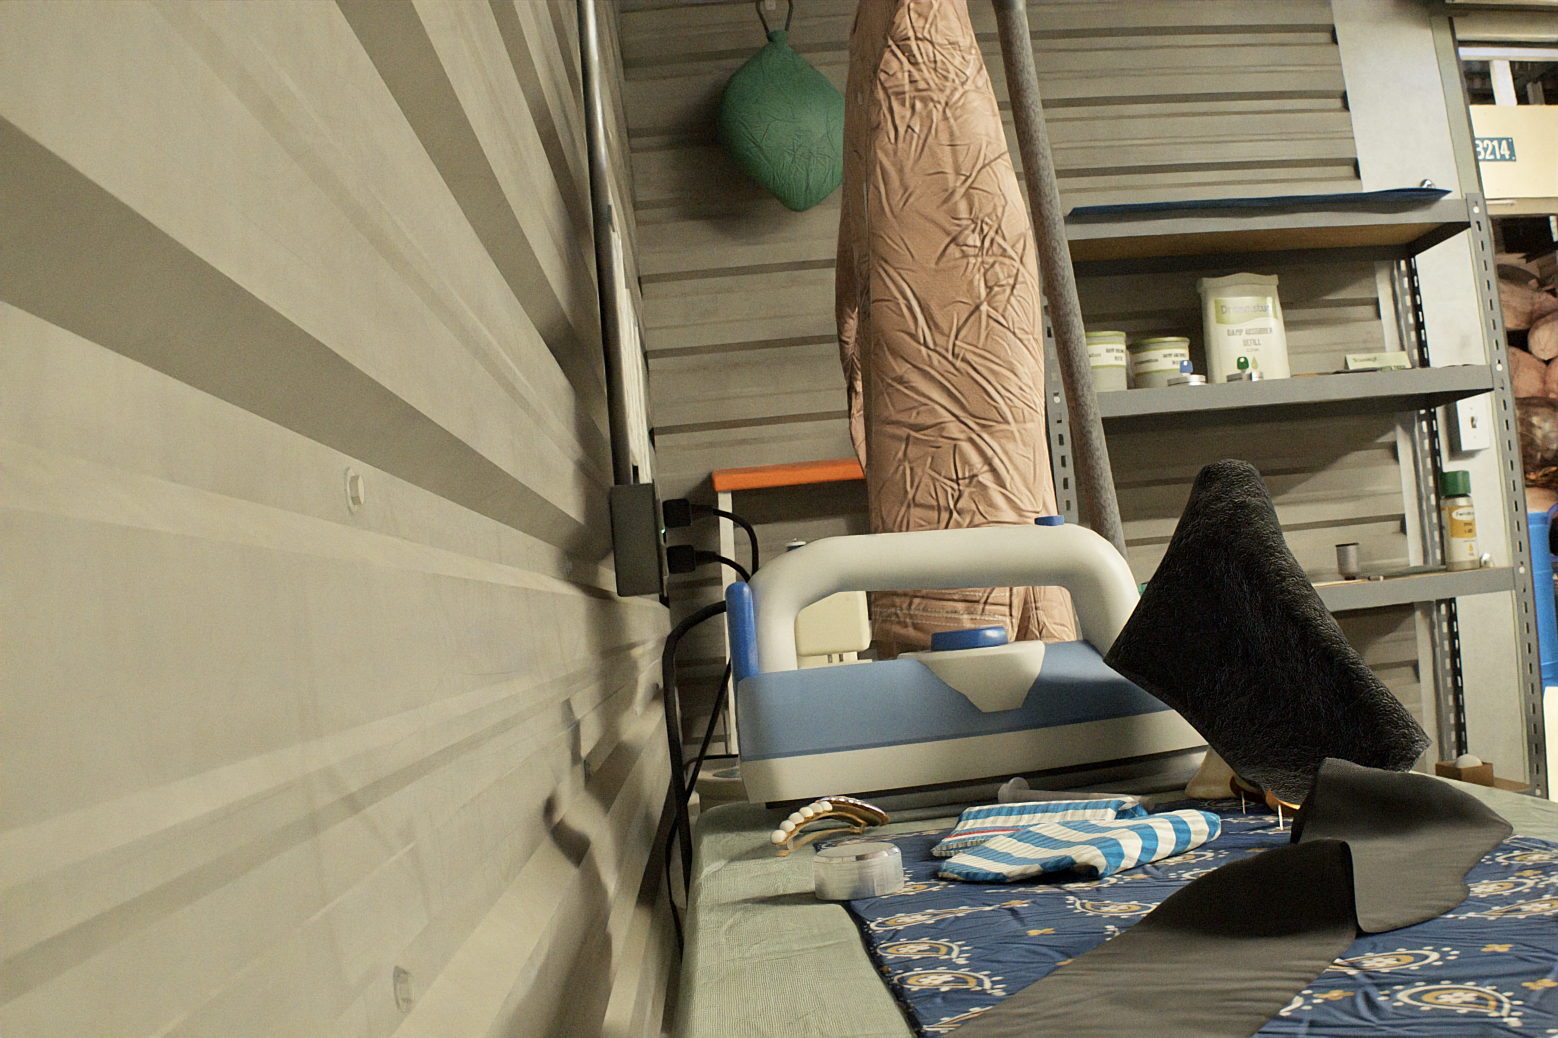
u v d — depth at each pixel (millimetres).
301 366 402
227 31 315
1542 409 6687
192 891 260
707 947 584
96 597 232
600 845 1095
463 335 653
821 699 900
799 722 892
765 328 3358
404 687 470
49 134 222
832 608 2383
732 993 507
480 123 774
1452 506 3051
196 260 298
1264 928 486
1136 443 3373
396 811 440
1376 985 415
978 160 1117
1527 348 7410
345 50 448
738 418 3349
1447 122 3427
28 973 189
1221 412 3353
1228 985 431
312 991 325
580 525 1210
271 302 351
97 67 243
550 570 1141
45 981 196
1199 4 3417
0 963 179
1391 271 3408
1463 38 3442
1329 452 3403
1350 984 420
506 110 884
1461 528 3043
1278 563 793
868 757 890
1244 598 804
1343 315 3419
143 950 234
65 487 243
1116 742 918
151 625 256
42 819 203
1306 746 763
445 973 581
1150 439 3374
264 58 346
